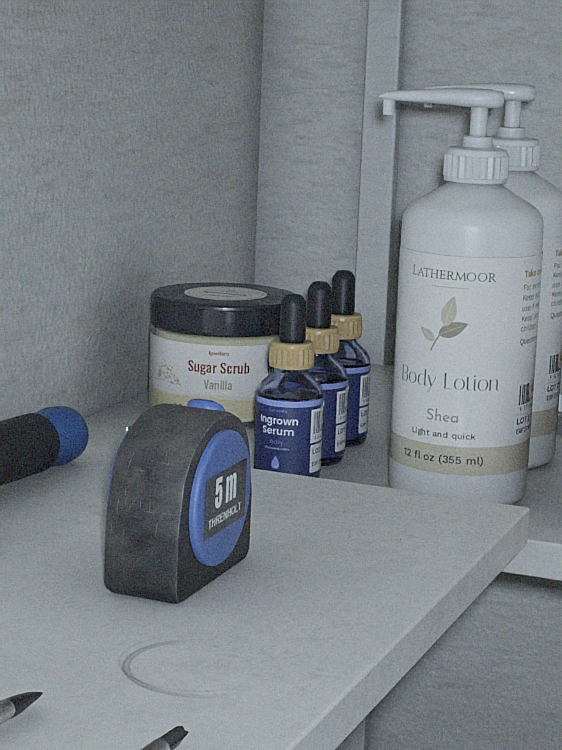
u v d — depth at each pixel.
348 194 1.222
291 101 1.226
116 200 1.046
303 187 1.234
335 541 0.745
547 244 0.923
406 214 0.863
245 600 0.668
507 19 1.158
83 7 0.982
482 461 0.860
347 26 1.201
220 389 1.013
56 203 0.978
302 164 1.231
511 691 1.242
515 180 0.927
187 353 1.013
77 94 0.987
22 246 0.949
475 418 0.855
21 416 0.818
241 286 1.074
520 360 0.859
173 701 0.569
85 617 0.643
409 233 0.858
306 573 0.702
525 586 1.224
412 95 0.863
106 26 1.009
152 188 1.089
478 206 0.842
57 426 0.828
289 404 0.886
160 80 1.083
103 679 0.585
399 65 1.181
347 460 0.958
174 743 0.520
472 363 0.849
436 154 1.193
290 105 1.226
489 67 1.169
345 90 1.209
